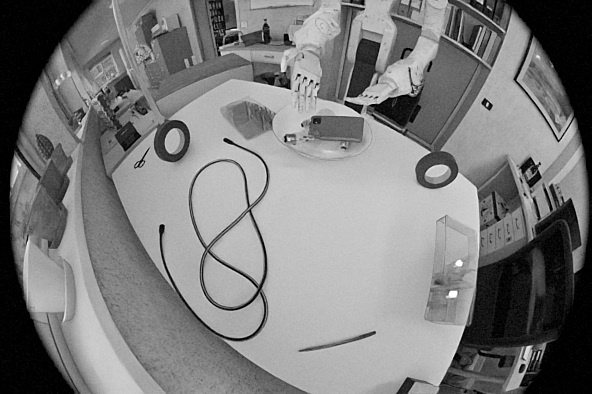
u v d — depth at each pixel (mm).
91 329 62
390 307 269
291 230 342
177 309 291
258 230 332
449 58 805
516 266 316
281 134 428
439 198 391
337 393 188
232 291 281
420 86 1053
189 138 437
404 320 253
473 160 1188
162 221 339
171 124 350
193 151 448
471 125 979
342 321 260
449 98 1128
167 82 921
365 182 404
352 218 357
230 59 1042
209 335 293
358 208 369
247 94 614
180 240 320
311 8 947
